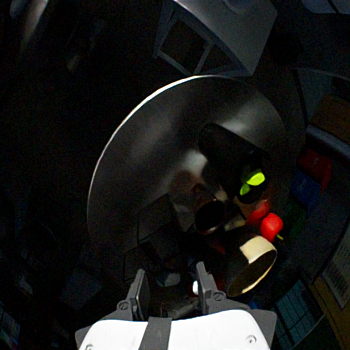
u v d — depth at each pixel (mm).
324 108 1355
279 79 1244
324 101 1391
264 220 406
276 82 1254
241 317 53
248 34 333
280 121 301
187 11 293
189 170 299
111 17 789
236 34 332
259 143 311
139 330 55
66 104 965
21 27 87
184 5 281
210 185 324
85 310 2268
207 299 93
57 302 2082
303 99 1401
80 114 1035
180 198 320
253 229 432
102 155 251
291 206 1544
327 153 1260
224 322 54
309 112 1507
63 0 276
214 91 248
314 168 1410
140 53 972
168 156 279
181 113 253
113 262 359
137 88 1076
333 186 1255
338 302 484
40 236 868
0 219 683
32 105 841
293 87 1308
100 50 860
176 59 1045
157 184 296
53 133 1015
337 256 820
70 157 1142
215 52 1066
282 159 349
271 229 371
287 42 798
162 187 301
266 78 1222
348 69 350
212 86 244
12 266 605
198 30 810
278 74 1219
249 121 284
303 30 652
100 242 324
